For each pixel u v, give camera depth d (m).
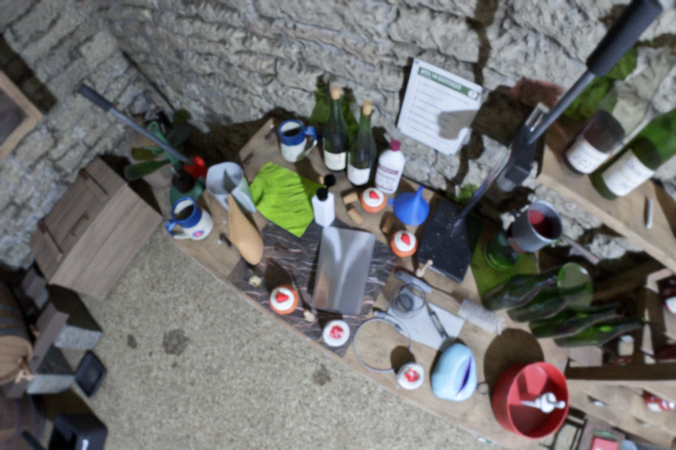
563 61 0.379
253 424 1.215
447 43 0.498
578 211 0.598
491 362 0.646
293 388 1.305
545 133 0.454
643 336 0.432
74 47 1.067
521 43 0.413
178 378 1.312
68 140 1.271
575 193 0.389
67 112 1.194
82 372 1.274
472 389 0.601
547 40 0.376
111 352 1.355
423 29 0.500
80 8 0.972
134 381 1.286
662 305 0.457
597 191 0.390
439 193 0.929
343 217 0.857
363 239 0.803
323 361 1.368
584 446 0.716
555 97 0.445
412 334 0.693
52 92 1.069
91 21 1.064
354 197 0.864
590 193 0.388
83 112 1.292
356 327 0.709
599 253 0.646
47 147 1.166
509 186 0.466
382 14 0.518
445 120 0.643
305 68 0.795
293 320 0.720
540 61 0.410
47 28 0.884
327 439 1.181
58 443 0.920
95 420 1.131
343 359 0.673
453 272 0.738
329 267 0.744
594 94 0.381
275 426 1.213
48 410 1.133
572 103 0.425
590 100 0.391
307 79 0.802
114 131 1.546
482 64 0.490
